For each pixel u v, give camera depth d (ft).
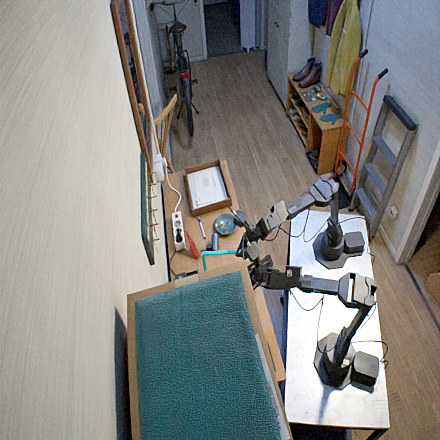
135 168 3.389
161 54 15.046
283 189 10.220
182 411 1.450
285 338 6.549
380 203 8.066
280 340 7.306
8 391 0.681
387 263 8.534
